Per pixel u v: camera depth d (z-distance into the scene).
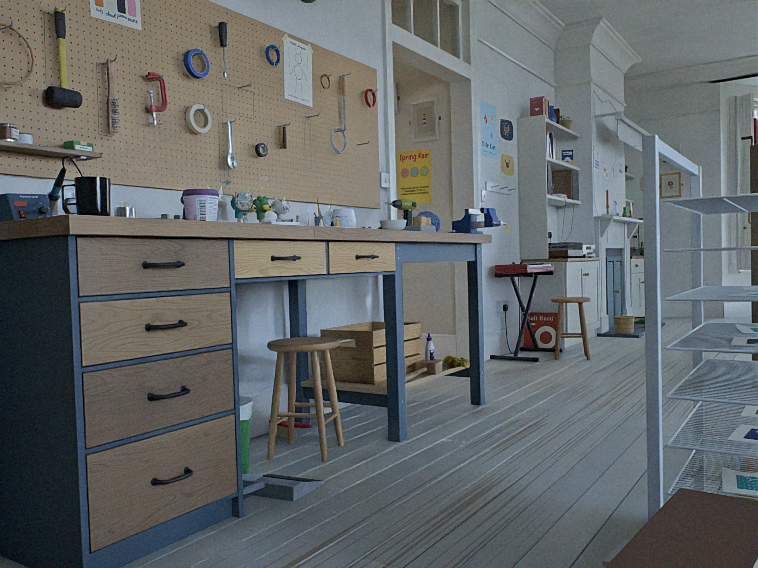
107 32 2.398
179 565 1.739
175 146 2.650
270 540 1.881
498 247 5.384
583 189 6.445
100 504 1.656
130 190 2.504
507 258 5.539
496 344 5.287
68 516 1.639
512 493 2.201
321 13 3.474
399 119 5.332
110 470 1.679
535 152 5.640
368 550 1.797
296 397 3.165
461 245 3.384
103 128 2.383
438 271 5.203
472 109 4.958
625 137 6.526
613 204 7.045
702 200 1.299
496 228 5.352
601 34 6.404
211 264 1.962
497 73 5.384
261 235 2.082
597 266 6.342
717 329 1.596
